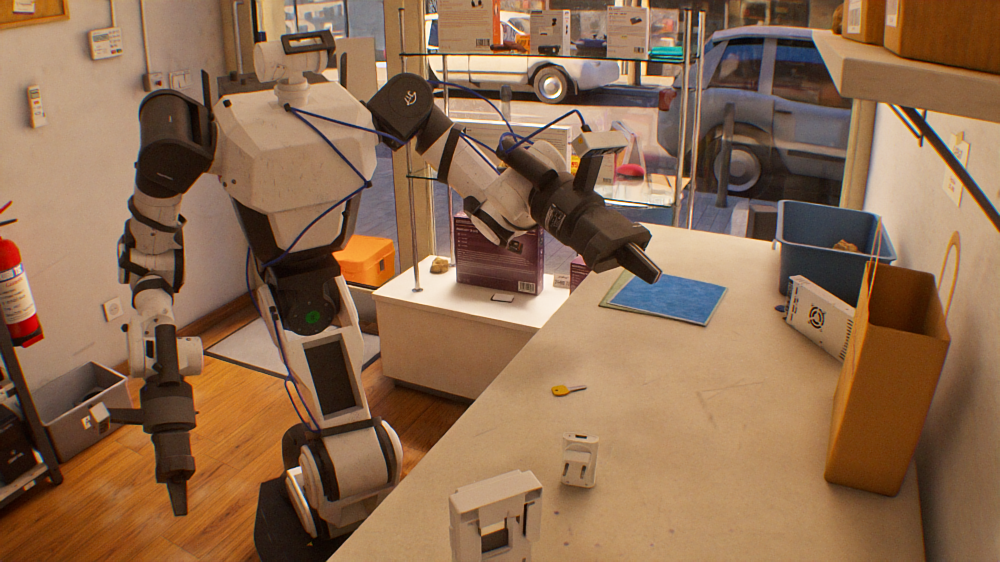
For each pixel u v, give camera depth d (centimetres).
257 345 291.0
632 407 88.4
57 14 202.9
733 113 445.2
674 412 86.9
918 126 37.7
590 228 86.4
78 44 215.5
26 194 209.3
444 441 82.5
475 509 54.4
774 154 495.3
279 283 120.1
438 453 80.2
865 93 25.1
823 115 461.8
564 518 69.3
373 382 263.2
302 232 112.3
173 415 93.1
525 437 83.0
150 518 186.8
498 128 215.9
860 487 69.4
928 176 98.4
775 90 477.7
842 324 95.7
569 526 68.1
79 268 237.3
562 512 70.1
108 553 170.9
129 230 110.6
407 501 72.2
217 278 309.9
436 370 243.2
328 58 103.9
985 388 56.2
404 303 235.9
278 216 109.1
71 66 215.3
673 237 150.6
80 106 223.4
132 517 186.4
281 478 180.2
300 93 103.5
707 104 500.0
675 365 98.2
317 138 104.2
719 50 493.1
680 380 94.2
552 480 75.2
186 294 293.2
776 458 76.6
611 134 87.1
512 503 55.0
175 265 115.7
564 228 90.0
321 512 128.6
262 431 232.0
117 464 210.4
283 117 102.2
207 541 179.7
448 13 203.2
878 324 81.1
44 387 223.5
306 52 99.4
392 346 248.6
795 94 471.2
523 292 238.3
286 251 113.5
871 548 60.9
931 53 30.0
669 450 79.4
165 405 93.1
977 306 63.5
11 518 179.2
